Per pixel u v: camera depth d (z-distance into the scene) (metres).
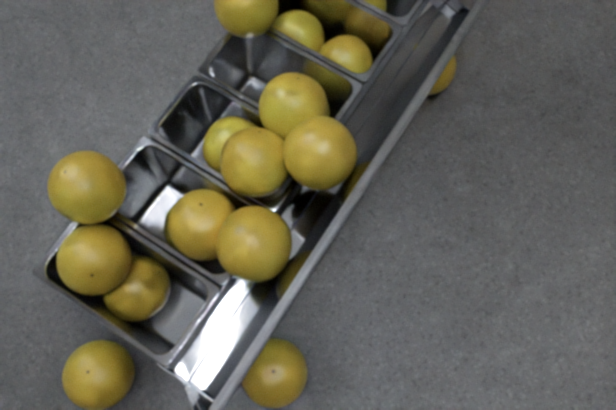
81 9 0.690
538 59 0.675
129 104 0.648
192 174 0.535
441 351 0.561
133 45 0.674
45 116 0.641
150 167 0.566
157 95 0.652
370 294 0.579
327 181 0.459
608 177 0.626
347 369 0.554
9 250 0.589
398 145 0.635
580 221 0.608
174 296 0.574
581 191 0.620
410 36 0.616
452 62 0.611
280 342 0.515
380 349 0.561
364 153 0.483
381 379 0.551
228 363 0.415
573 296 0.581
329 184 0.463
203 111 0.601
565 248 0.598
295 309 0.573
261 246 0.432
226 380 0.389
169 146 0.530
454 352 0.561
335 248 0.595
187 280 0.546
